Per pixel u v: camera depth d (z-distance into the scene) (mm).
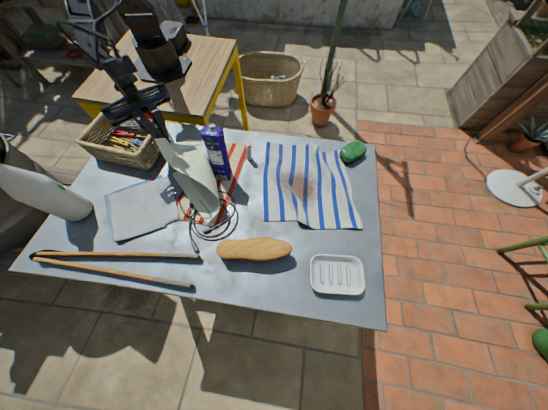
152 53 711
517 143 1650
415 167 1645
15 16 2613
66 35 366
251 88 1781
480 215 1466
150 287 488
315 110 1679
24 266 512
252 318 1200
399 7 2326
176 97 727
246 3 2471
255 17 2566
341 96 2011
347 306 468
